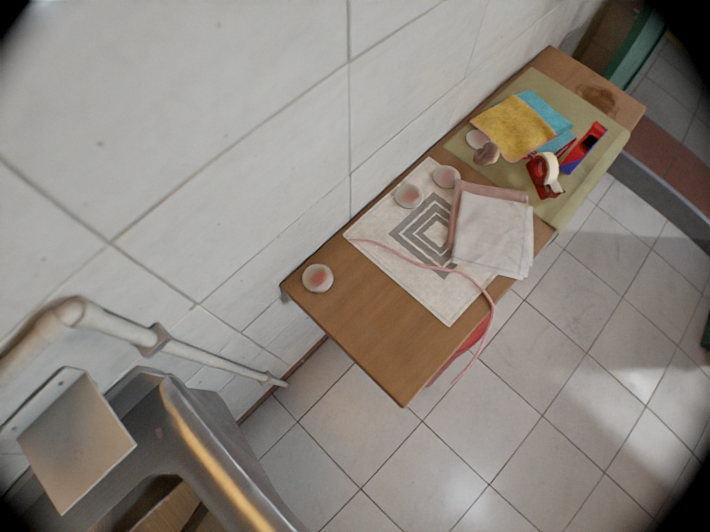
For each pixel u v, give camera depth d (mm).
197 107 279
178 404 524
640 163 1689
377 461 1246
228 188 376
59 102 196
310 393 1339
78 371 376
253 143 357
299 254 635
